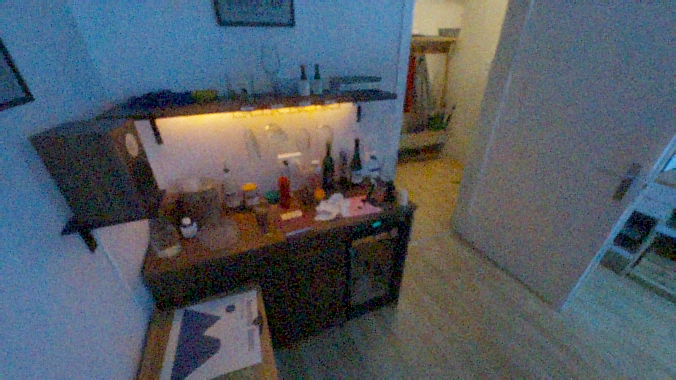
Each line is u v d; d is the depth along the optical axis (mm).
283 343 1536
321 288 1444
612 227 1485
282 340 1520
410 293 1985
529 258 1975
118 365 774
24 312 511
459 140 4219
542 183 1786
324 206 1358
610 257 2189
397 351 1606
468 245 2465
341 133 1580
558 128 1637
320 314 1548
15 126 583
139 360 898
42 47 733
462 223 2555
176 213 1254
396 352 1600
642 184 1341
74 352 616
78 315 654
